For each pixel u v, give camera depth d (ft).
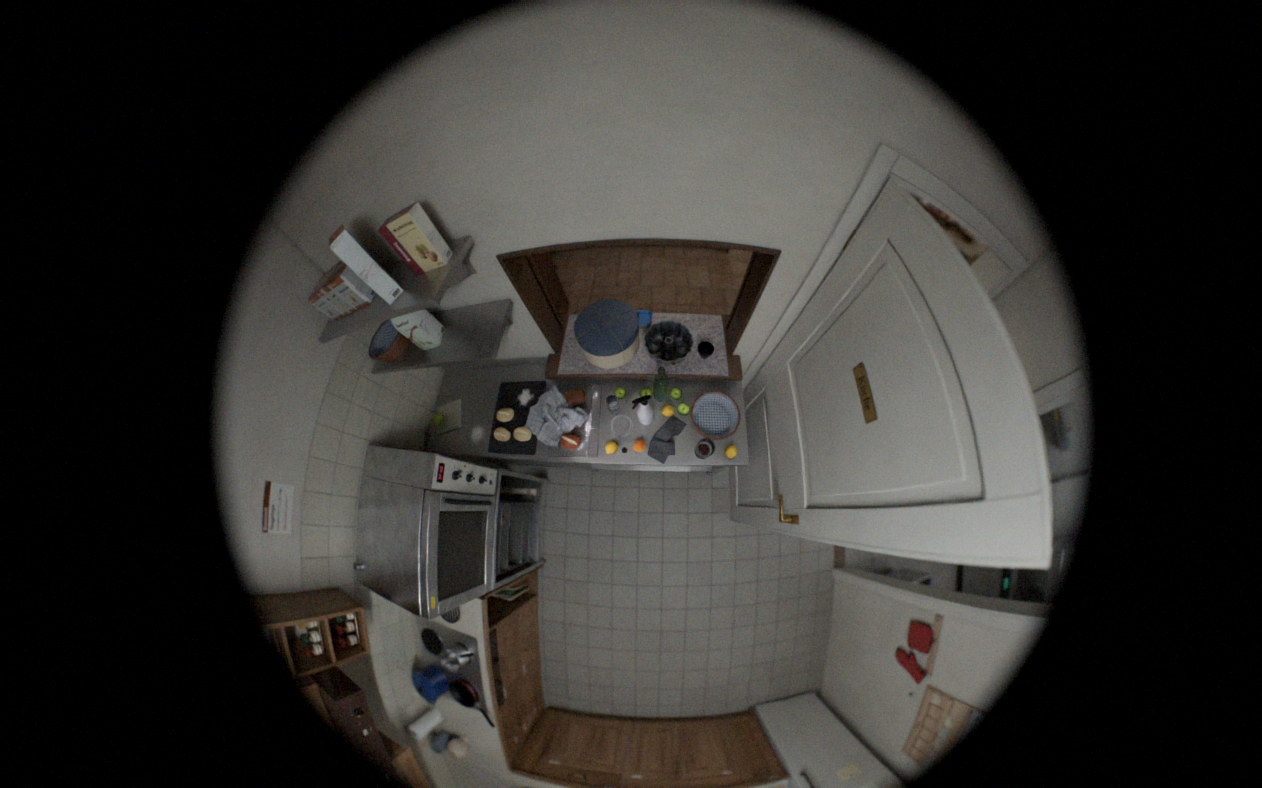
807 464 3.133
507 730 2.758
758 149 1.333
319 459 1.944
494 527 4.096
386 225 1.223
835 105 0.788
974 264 1.755
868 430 1.995
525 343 4.203
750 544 6.354
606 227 2.194
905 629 2.954
